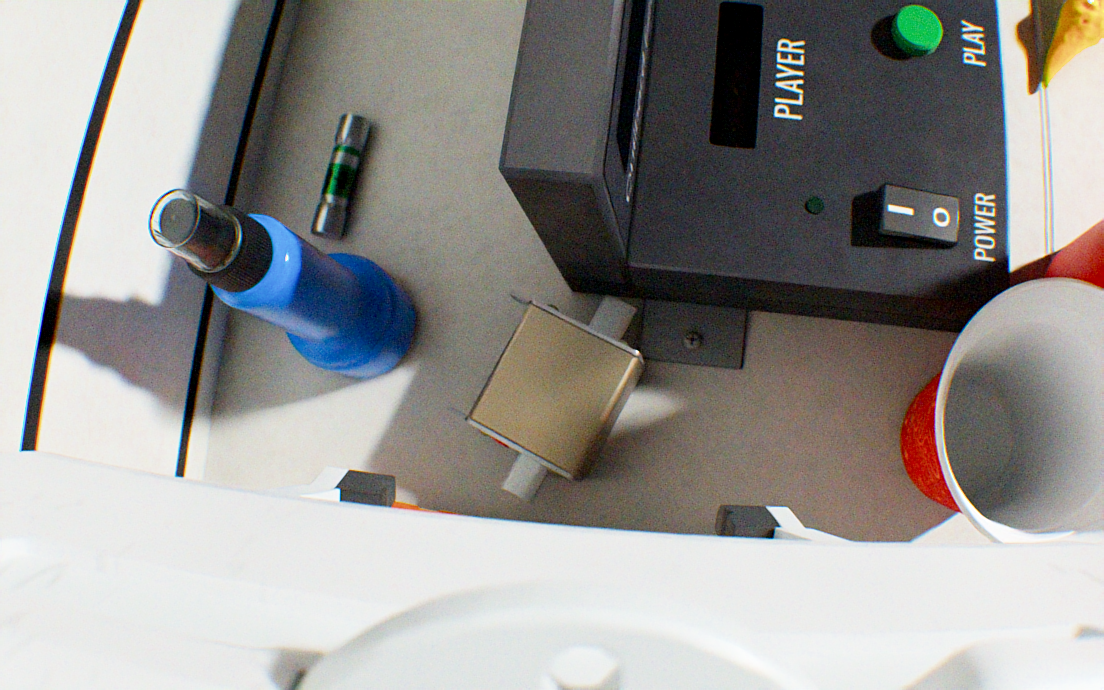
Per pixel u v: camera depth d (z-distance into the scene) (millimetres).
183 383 349
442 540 123
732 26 340
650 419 347
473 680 74
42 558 100
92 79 267
